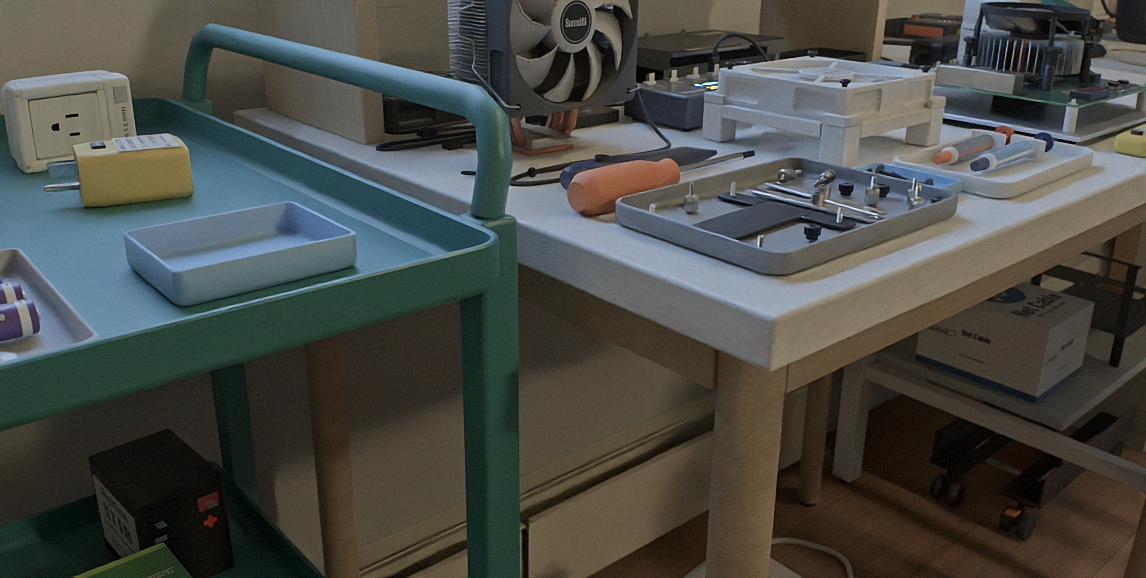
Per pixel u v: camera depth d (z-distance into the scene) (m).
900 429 1.875
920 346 1.570
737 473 0.511
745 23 1.388
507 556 0.560
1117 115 0.834
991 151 0.670
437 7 1.051
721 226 0.536
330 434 0.946
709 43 1.027
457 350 1.199
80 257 0.495
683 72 0.991
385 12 1.012
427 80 0.524
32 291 0.443
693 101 0.787
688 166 0.629
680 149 0.666
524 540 1.351
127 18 0.850
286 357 1.045
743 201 0.583
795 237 0.530
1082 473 1.730
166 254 0.492
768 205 0.575
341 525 0.984
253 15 0.923
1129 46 1.396
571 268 0.534
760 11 1.263
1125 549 1.514
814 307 0.448
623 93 0.720
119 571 0.674
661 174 0.600
